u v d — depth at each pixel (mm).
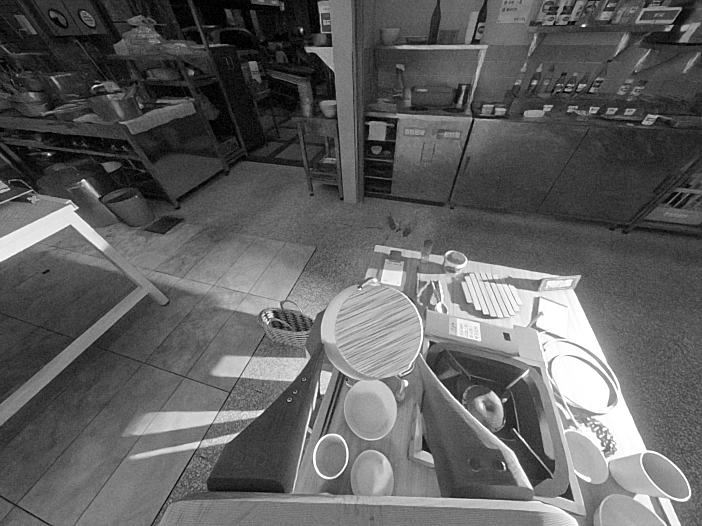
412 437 478
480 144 1897
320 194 2663
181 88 2757
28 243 983
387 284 795
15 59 2614
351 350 116
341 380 580
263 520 71
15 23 2845
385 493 435
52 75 2446
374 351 117
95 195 2125
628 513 406
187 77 2365
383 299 124
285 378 1280
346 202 2530
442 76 2106
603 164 1785
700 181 1983
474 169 2044
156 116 2105
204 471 1017
